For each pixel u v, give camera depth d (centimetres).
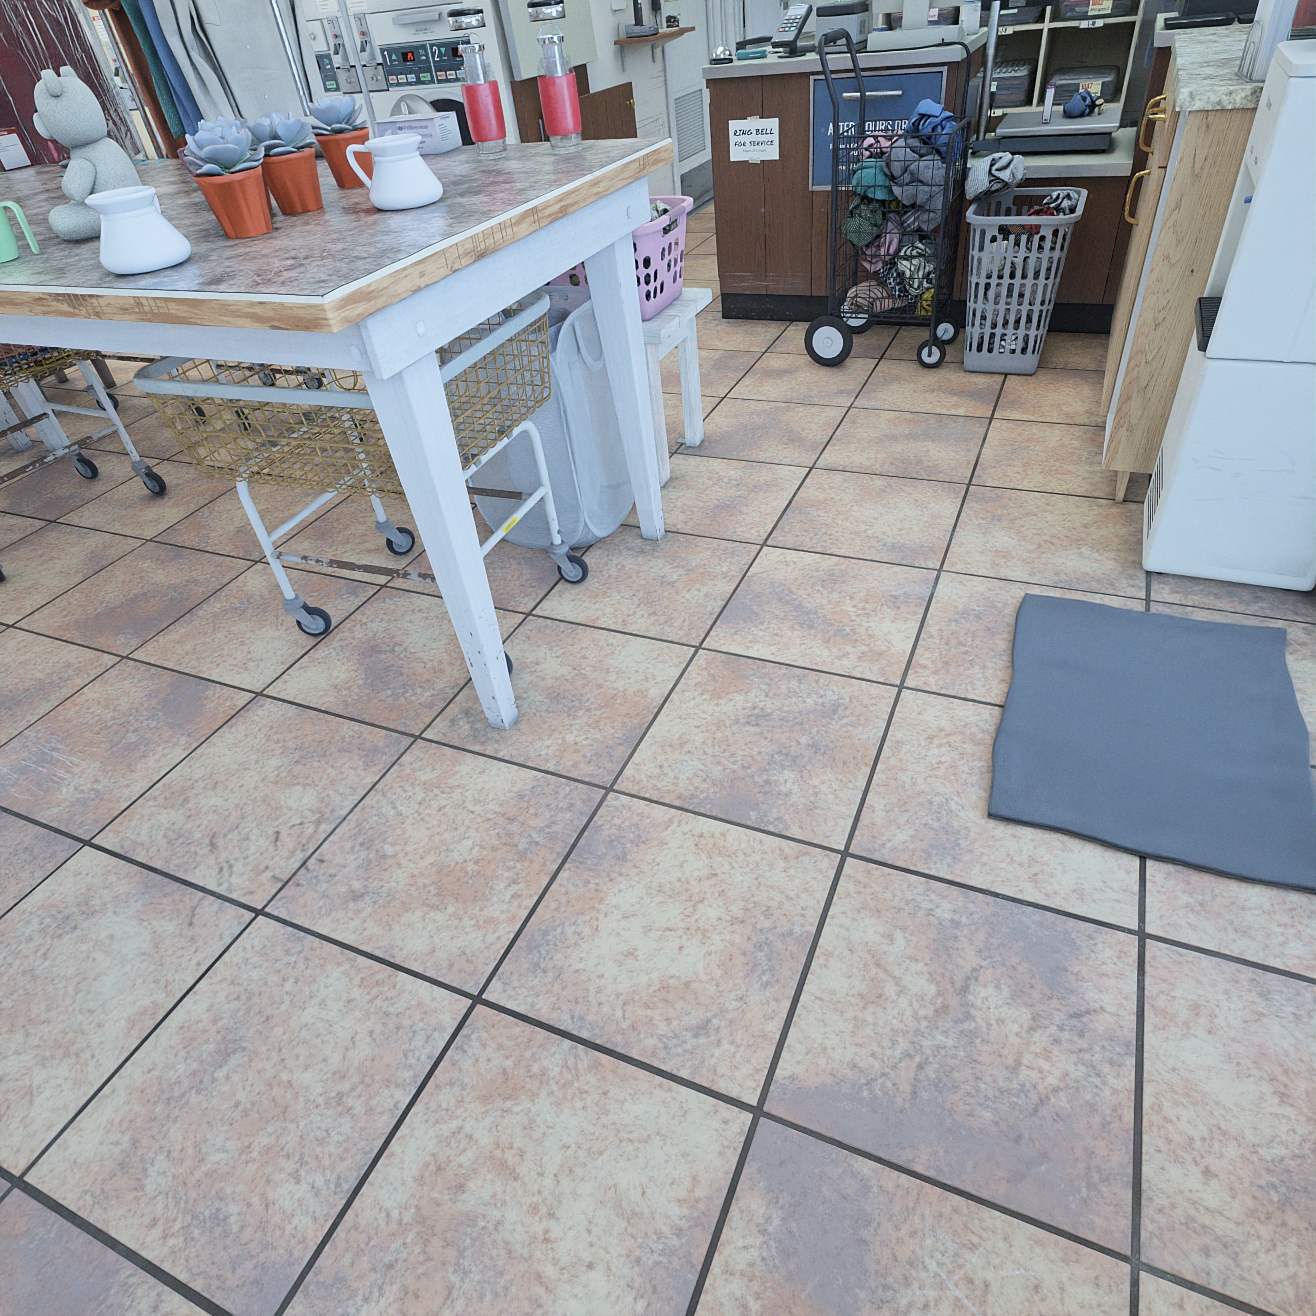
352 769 169.7
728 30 504.4
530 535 227.9
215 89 234.9
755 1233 101.2
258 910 145.2
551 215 147.3
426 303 126.9
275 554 191.2
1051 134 287.9
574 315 199.2
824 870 140.4
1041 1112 108.5
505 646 196.8
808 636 189.0
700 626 195.6
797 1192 104.1
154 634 214.9
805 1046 118.0
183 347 138.3
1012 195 286.5
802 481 245.4
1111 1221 98.7
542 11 161.5
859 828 146.4
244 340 131.8
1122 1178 102.0
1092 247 294.4
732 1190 105.2
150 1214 109.2
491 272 139.4
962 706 167.2
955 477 238.4
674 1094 114.6
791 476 248.0
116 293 120.9
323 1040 125.5
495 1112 115.0
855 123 300.2
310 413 196.0
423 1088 118.7
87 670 205.2
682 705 175.2
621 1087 116.0
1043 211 260.6
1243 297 155.1
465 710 180.5
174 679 199.0
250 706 188.4
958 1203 101.6
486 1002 127.9
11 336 154.9
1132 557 200.6
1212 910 128.1
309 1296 100.5
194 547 248.9
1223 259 176.2
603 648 192.7
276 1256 104.1
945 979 123.6
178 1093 121.3
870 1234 100.0
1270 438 167.1
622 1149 109.9
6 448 325.7
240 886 149.3
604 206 167.3
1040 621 184.3
